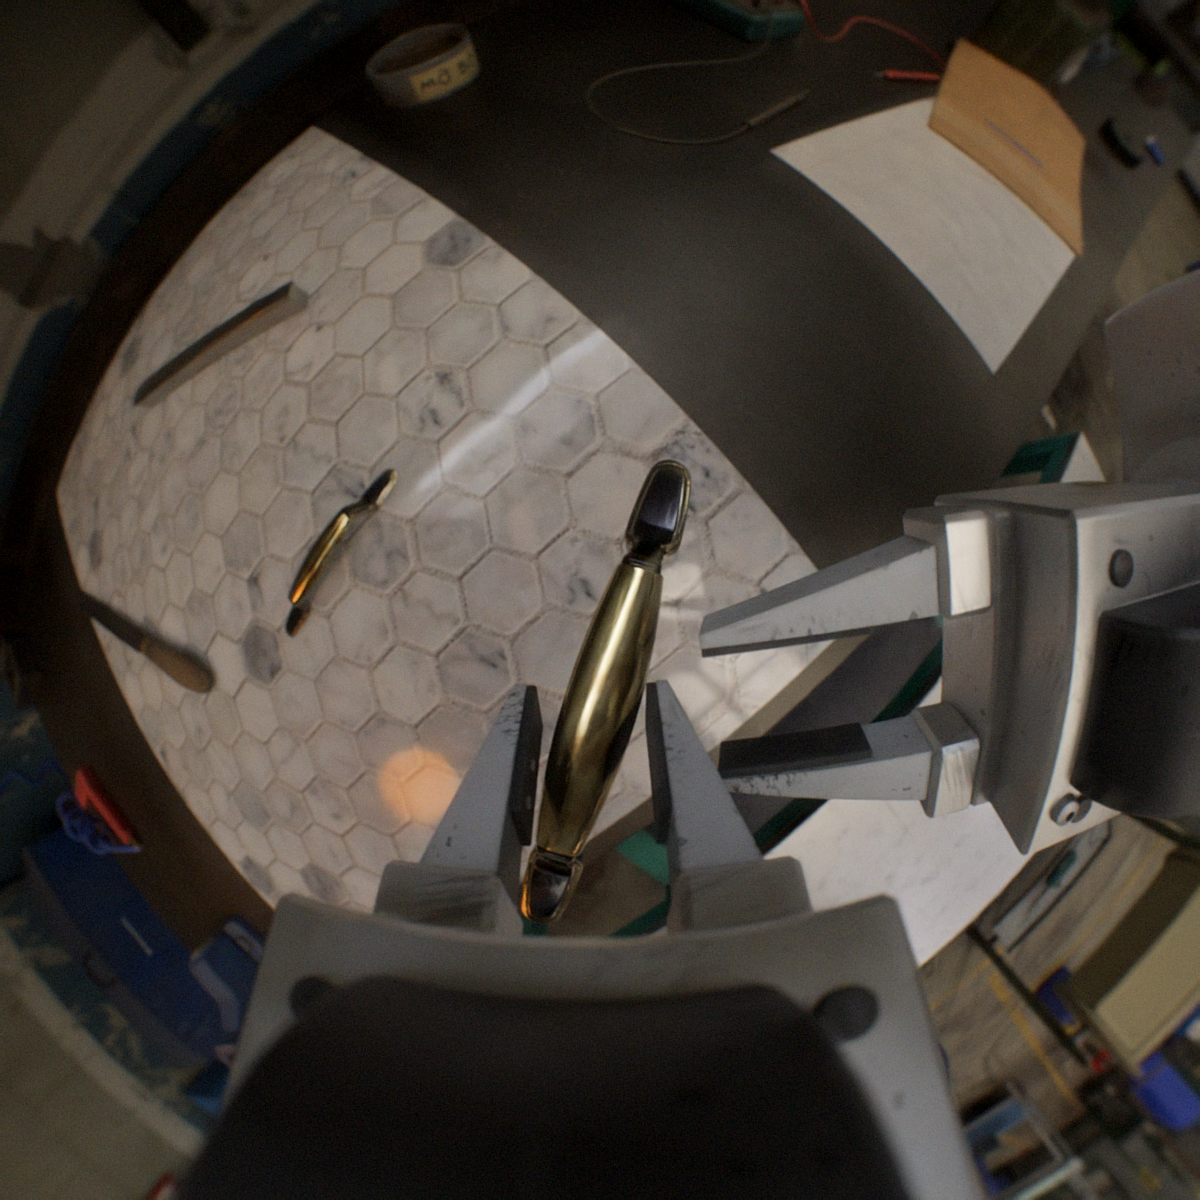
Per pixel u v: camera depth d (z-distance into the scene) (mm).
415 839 270
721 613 94
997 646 67
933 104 195
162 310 241
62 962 392
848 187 220
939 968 1239
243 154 202
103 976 401
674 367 241
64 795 276
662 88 215
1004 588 64
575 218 233
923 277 225
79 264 151
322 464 250
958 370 232
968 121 190
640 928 389
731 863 62
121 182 131
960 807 74
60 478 261
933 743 78
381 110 220
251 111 165
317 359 244
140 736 280
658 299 237
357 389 245
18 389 165
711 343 239
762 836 382
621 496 247
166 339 244
